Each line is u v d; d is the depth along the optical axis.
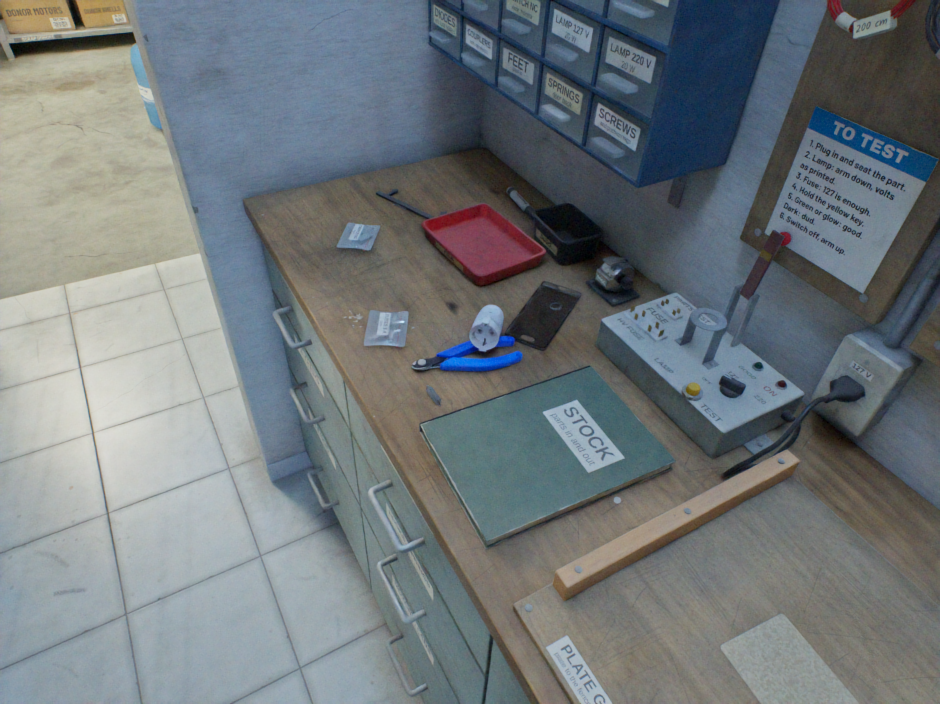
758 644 0.663
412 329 1.020
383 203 1.299
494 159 1.459
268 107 1.239
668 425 0.893
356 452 1.149
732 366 0.904
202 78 1.154
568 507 0.776
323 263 1.140
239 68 1.174
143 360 2.225
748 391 0.869
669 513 0.739
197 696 1.457
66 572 1.659
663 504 0.797
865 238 0.763
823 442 0.882
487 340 0.975
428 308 1.060
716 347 0.893
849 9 0.704
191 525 1.767
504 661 0.744
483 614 0.703
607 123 0.879
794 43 0.793
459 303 1.073
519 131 1.369
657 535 0.717
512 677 0.736
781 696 0.628
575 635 0.662
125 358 2.229
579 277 1.140
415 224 1.247
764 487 0.794
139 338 2.305
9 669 1.488
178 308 2.434
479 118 1.486
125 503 1.811
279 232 1.207
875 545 0.769
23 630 1.551
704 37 0.762
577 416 0.873
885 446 0.852
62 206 2.917
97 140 3.396
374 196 1.318
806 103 0.776
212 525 1.770
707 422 0.835
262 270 1.446
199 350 2.272
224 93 1.186
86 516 1.777
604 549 0.702
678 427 0.891
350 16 1.214
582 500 0.775
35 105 3.667
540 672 0.646
